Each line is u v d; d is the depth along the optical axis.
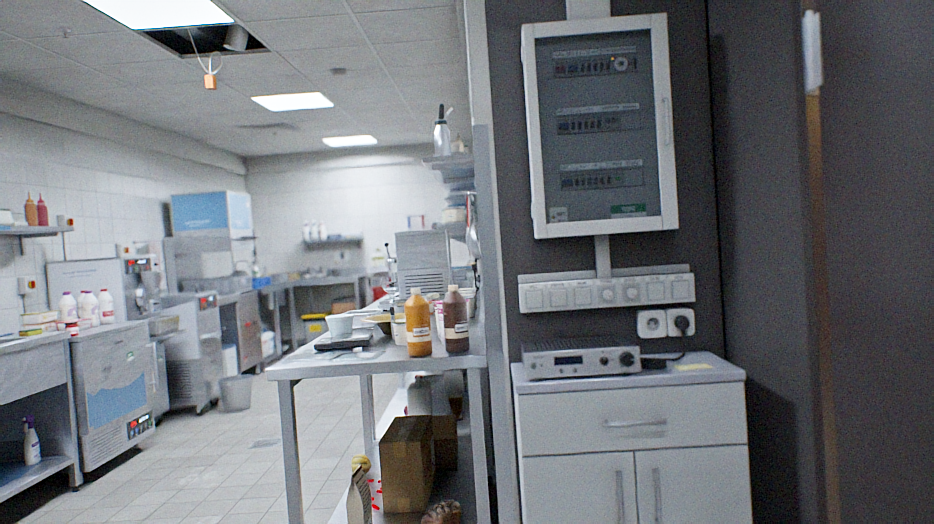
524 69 1.977
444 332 2.246
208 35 4.320
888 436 1.480
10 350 3.408
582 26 1.930
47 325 4.232
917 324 1.386
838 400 1.614
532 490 1.796
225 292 6.613
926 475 1.394
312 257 8.963
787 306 1.781
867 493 1.550
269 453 4.349
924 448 1.393
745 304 1.955
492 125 2.065
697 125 2.049
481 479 2.194
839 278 1.581
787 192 1.748
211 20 3.670
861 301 1.523
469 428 3.797
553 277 2.072
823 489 1.699
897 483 1.467
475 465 2.193
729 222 2.000
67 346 3.878
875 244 1.473
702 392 1.774
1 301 4.365
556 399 1.785
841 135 1.543
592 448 1.787
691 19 2.037
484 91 2.062
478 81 2.061
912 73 1.354
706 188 2.055
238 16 3.636
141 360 4.567
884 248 1.451
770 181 1.809
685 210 2.059
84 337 3.953
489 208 2.074
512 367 2.019
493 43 2.056
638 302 2.029
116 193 5.804
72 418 3.880
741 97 1.901
